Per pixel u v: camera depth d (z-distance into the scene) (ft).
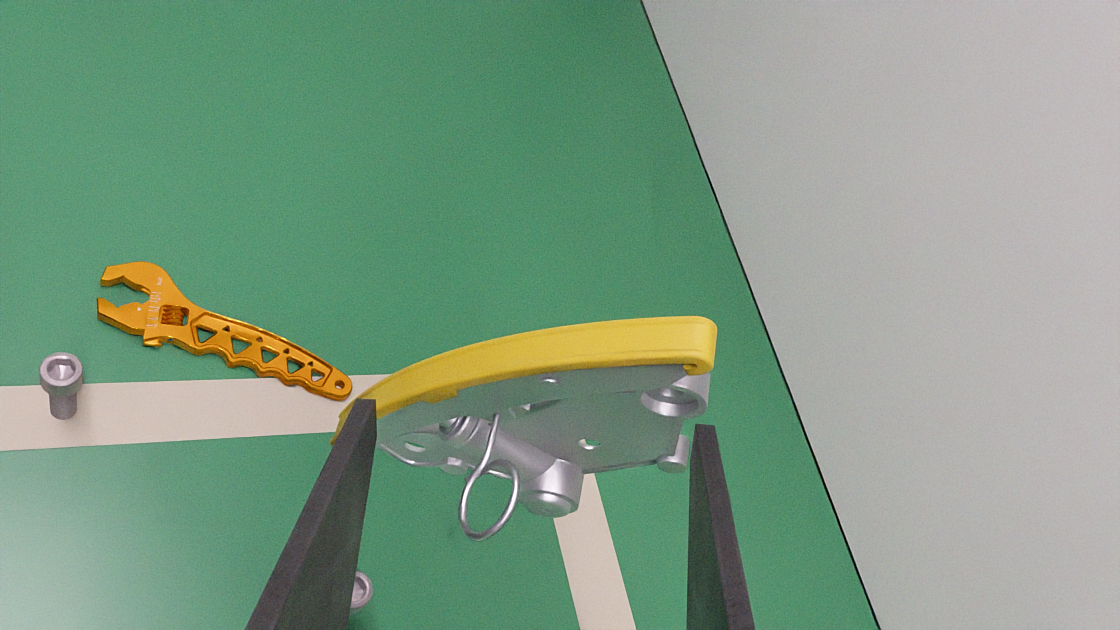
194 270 1.753
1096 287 1.532
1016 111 1.659
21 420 1.499
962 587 1.774
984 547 1.729
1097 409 1.533
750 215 2.325
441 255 1.999
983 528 1.731
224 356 1.671
